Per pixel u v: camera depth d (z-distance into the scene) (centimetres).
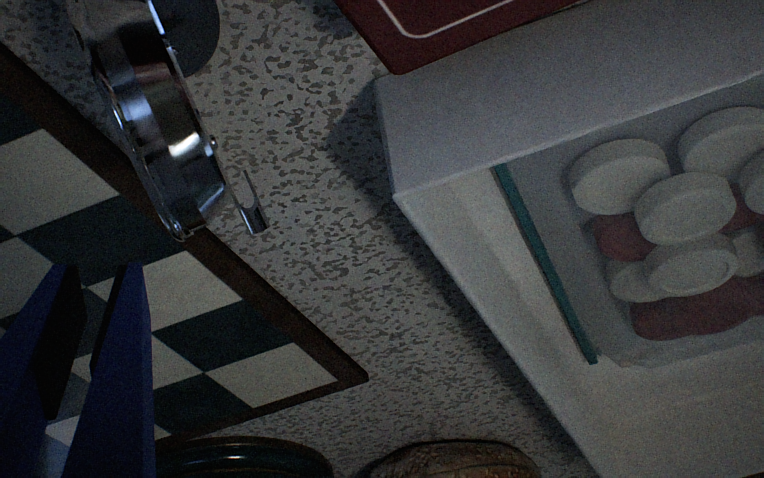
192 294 45.7
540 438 61.8
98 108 37.6
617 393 57.9
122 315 23.4
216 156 30.2
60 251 42.4
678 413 59.5
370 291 48.2
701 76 33.5
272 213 43.2
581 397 55.7
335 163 41.3
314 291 47.7
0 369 22.1
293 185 42.0
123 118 28.8
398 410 57.1
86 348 47.9
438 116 36.2
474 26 31.5
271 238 44.4
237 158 40.4
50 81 36.3
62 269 24.9
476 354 53.6
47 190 39.6
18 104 36.1
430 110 36.5
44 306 23.7
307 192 42.4
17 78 35.3
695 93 33.4
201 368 50.3
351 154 41.0
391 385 55.0
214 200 31.2
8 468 20.9
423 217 37.2
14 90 35.6
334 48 36.8
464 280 39.8
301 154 40.7
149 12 30.3
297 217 43.6
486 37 31.9
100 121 38.1
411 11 30.7
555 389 49.6
